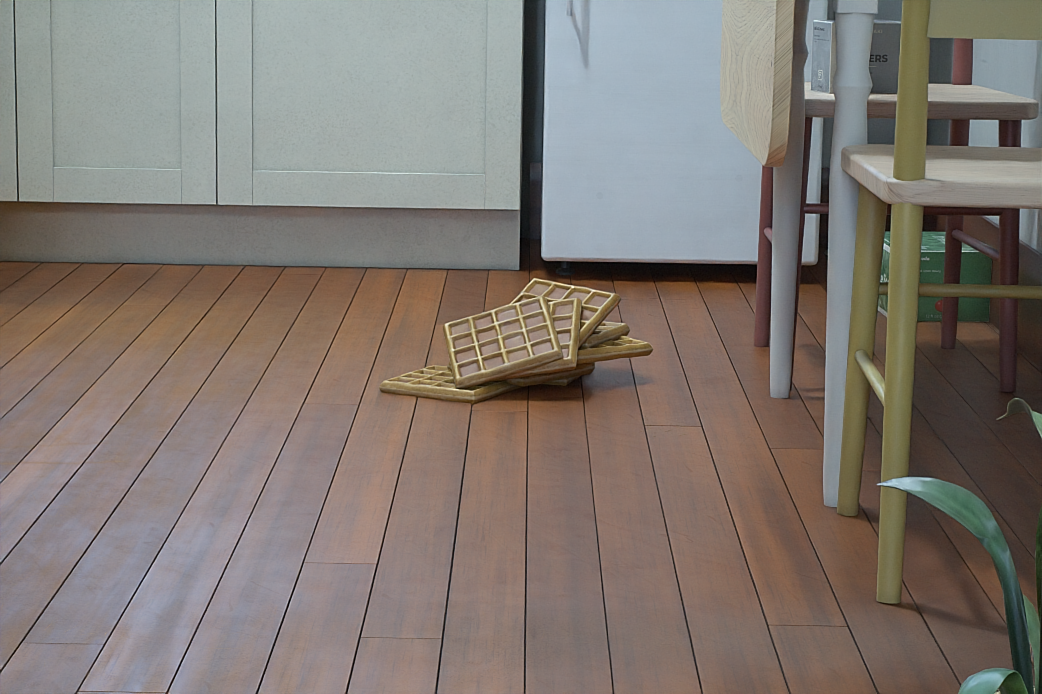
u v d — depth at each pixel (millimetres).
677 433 3381
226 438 3318
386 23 4765
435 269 4901
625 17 4675
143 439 3285
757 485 3077
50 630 2411
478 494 3006
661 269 4953
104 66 4783
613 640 2408
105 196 4820
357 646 2384
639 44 4684
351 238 4903
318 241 4904
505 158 4803
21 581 2584
